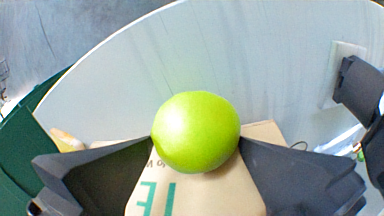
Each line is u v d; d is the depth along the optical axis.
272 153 0.059
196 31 0.092
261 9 0.076
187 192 0.095
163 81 0.119
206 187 0.095
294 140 0.155
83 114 0.156
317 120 0.131
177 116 0.076
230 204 0.078
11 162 0.162
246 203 0.074
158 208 0.087
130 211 0.087
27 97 0.345
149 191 0.103
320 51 0.083
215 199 0.085
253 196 0.077
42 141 0.368
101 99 0.137
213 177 0.101
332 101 0.100
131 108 0.140
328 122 0.131
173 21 0.088
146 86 0.123
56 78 0.513
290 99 0.118
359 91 0.053
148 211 0.086
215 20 0.086
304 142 0.154
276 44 0.089
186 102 0.080
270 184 0.056
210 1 0.078
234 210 0.073
